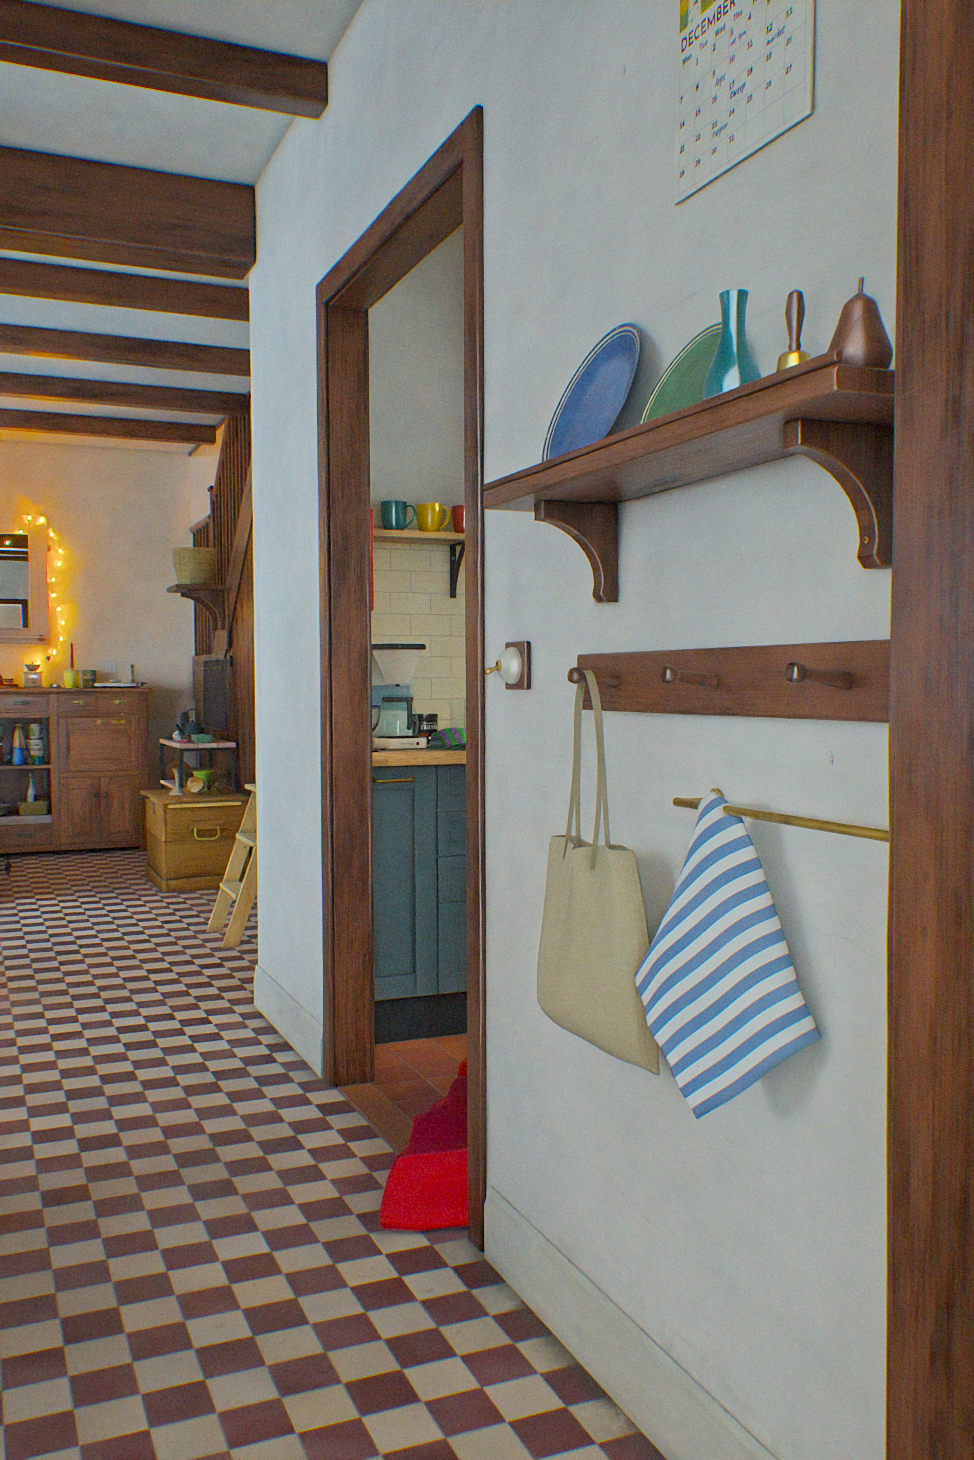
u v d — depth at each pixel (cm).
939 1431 108.2
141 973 483.4
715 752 168.3
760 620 158.2
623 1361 192.7
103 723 825.4
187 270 420.2
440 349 441.2
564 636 209.5
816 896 149.0
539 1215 223.7
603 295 194.6
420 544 440.2
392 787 379.5
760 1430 162.4
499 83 229.4
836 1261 147.3
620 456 155.8
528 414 220.8
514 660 222.2
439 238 285.0
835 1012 146.3
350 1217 262.6
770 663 153.0
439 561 443.2
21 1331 218.2
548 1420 191.0
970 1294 104.3
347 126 316.5
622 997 175.9
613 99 190.5
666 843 180.5
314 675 358.0
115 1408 194.9
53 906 629.5
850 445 131.8
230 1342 213.7
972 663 102.4
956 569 103.8
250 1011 426.6
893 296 134.9
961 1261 105.2
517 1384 200.6
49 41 304.4
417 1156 290.3
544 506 186.4
